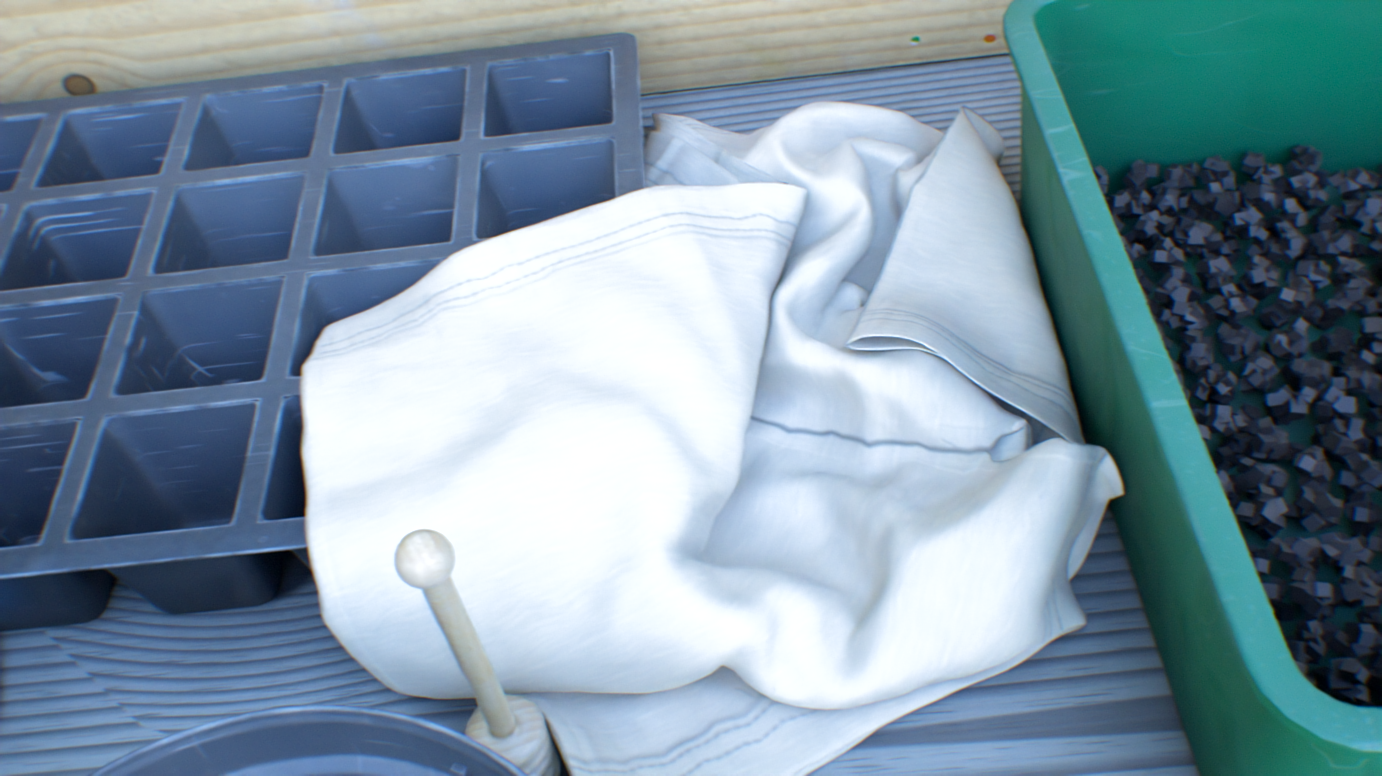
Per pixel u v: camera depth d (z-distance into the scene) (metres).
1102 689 0.351
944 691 0.351
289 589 0.398
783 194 0.437
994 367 0.399
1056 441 0.350
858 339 0.405
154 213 0.444
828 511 0.387
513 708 0.335
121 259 0.473
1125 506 0.362
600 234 0.411
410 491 0.349
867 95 0.529
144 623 0.395
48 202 0.456
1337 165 0.458
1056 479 0.345
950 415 0.382
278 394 0.383
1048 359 0.405
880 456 0.393
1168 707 0.346
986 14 0.522
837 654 0.348
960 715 0.350
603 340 0.380
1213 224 0.456
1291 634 0.352
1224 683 0.293
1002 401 0.405
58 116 0.488
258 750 0.242
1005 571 0.342
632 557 0.331
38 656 0.391
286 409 0.382
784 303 0.416
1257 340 0.406
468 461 0.350
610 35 0.487
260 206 0.460
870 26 0.523
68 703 0.379
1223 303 0.406
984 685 0.355
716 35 0.523
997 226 0.434
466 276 0.404
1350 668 0.316
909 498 0.371
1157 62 0.425
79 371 0.440
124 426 0.387
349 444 0.366
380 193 0.459
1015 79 0.527
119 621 0.396
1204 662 0.307
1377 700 0.337
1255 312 0.428
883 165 0.462
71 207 0.457
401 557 0.268
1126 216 0.443
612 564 0.334
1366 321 0.394
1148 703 0.347
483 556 0.341
